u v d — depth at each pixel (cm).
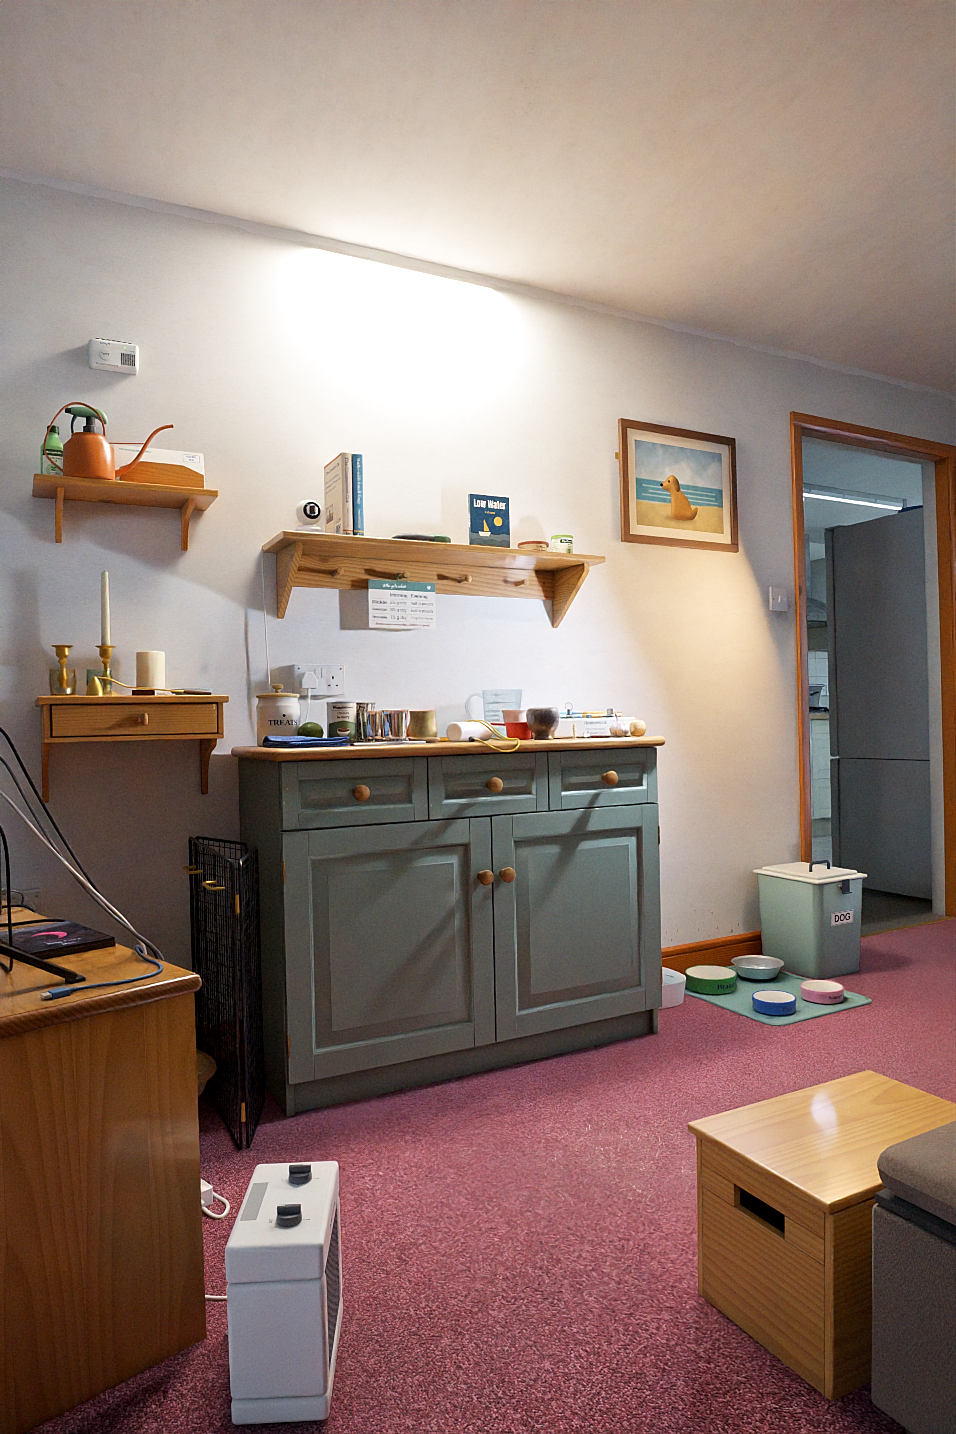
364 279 261.8
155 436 234.0
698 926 317.9
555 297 292.9
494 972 228.8
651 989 251.7
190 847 233.1
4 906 174.7
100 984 121.0
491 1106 208.6
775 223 252.7
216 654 240.8
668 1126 195.8
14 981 124.6
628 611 305.1
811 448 471.0
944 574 389.8
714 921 321.4
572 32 179.2
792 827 340.1
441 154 218.9
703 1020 264.8
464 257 269.4
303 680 245.7
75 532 224.7
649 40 181.7
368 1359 124.3
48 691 221.4
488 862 227.9
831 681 458.7
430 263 271.8
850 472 519.1
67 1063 116.1
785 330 324.8
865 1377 116.5
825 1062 229.5
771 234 258.6
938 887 395.0
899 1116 138.1
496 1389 118.0
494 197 238.1
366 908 212.6
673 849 312.9
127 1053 122.0
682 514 315.5
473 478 277.9
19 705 218.3
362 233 254.5
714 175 229.4
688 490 316.9
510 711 254.9
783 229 255.9
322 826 207.7
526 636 286.1
